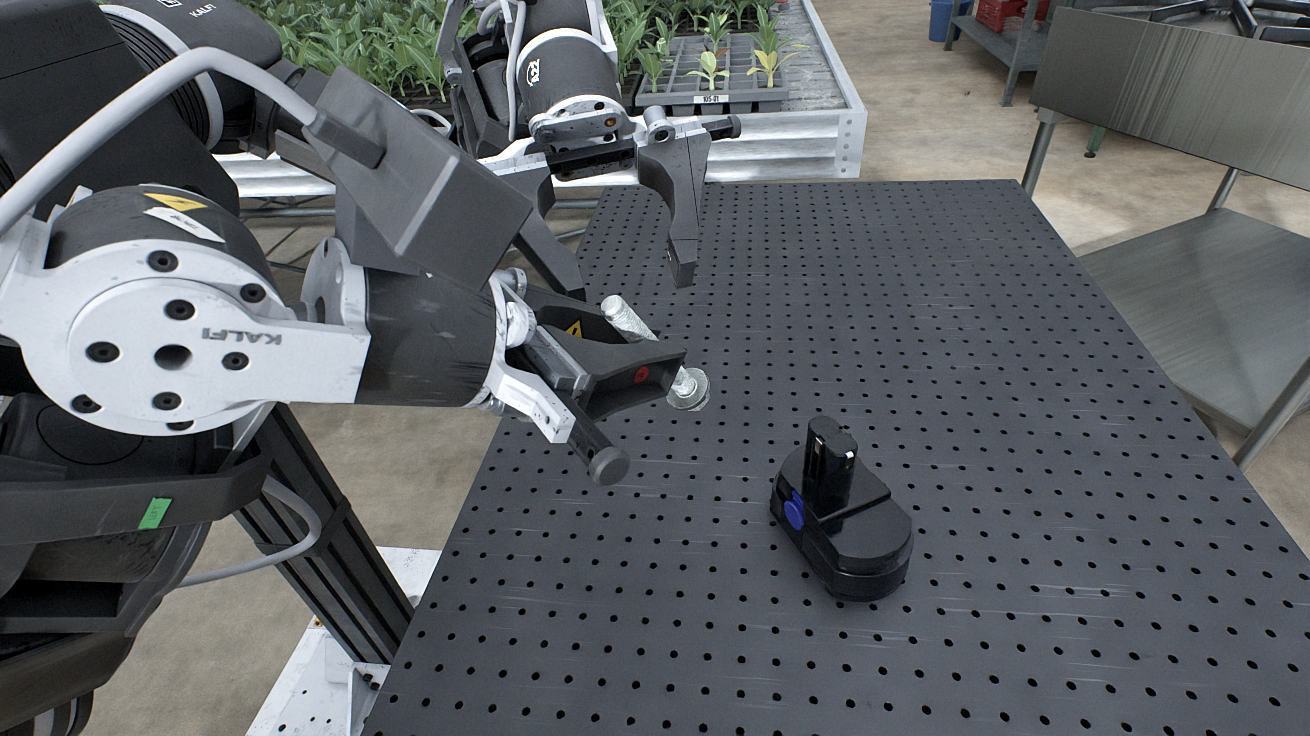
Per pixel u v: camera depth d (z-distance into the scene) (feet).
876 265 2.925
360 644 2.373
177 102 1.388
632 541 1.835
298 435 1.874
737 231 3.266
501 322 0.744
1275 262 6.361
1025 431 2.060
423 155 0.522
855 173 4.255
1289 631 1.509
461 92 1.549
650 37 5.546
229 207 1.509
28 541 0.572
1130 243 6.830
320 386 0.616
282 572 2.078
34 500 0.550
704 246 3.167
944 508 1.862
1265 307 5.809
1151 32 4.476
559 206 5.454
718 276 2.936
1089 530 1.759
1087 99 5.032
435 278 0.706
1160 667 1.466
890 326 2.548
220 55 0.481
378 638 2.321
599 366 0.784
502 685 1.539
